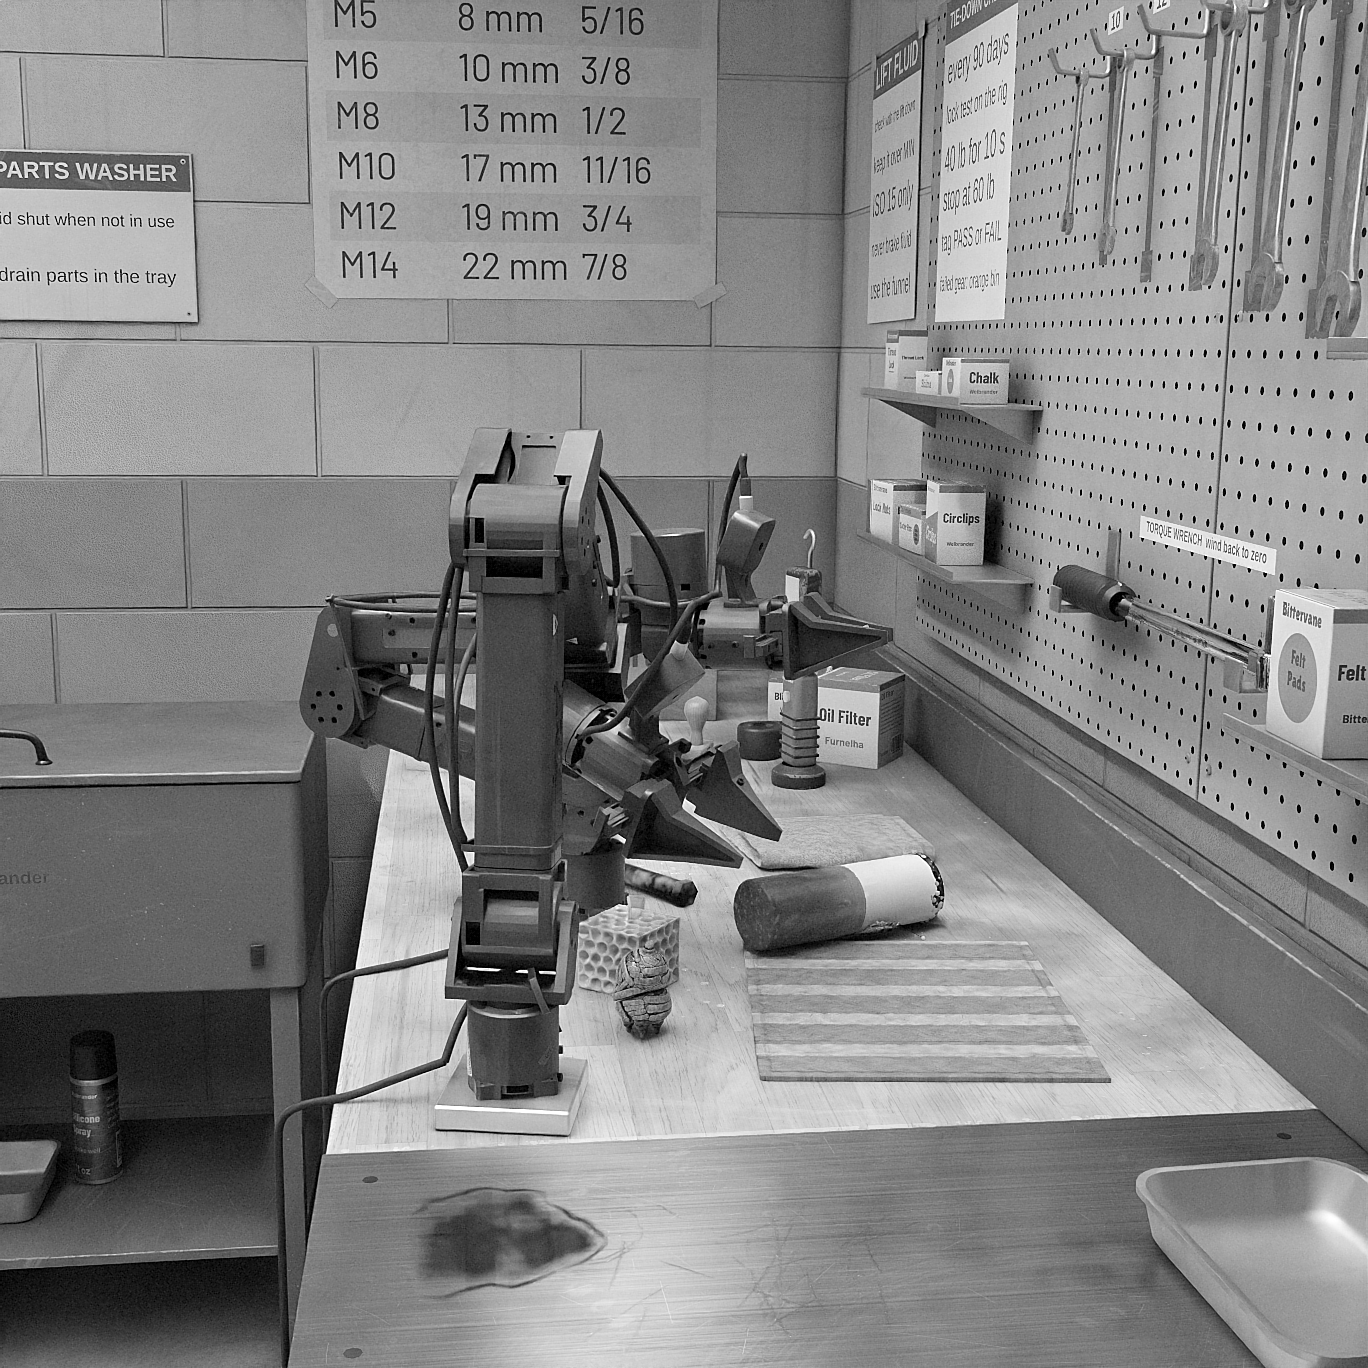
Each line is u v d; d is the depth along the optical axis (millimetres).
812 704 2036
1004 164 1825
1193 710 1374
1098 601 1457
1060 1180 1089
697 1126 1158
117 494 2638
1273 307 1151
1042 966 1466
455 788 1157
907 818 1922
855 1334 916
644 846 1296
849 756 2157
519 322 2665
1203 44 1341
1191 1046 1301
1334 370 1147
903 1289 961
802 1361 892
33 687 2675
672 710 2405
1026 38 1753
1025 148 1760
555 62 2600
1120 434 1518
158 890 2232
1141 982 1432
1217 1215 1032
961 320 1987
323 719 1571
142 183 2556
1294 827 1210
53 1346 2497
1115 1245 1011
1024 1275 977
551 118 2615
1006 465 1834
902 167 2329
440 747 1543
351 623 1553
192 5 2525
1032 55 1735
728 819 1341
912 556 1885
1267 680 1158
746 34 2628
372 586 2711
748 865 1742
